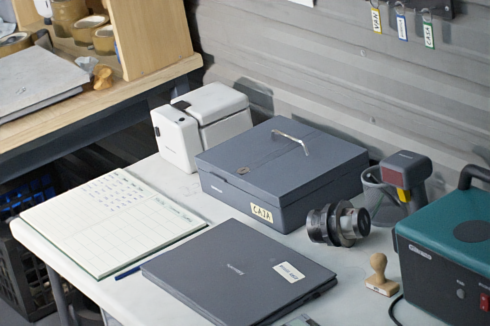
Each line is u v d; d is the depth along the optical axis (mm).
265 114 2645
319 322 1957
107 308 2160
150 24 2657
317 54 2366
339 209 2119
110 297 2148
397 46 2132
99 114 2675
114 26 2608
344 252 2141
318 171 2257
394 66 2197
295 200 2221
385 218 2219
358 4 2179
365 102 2293
